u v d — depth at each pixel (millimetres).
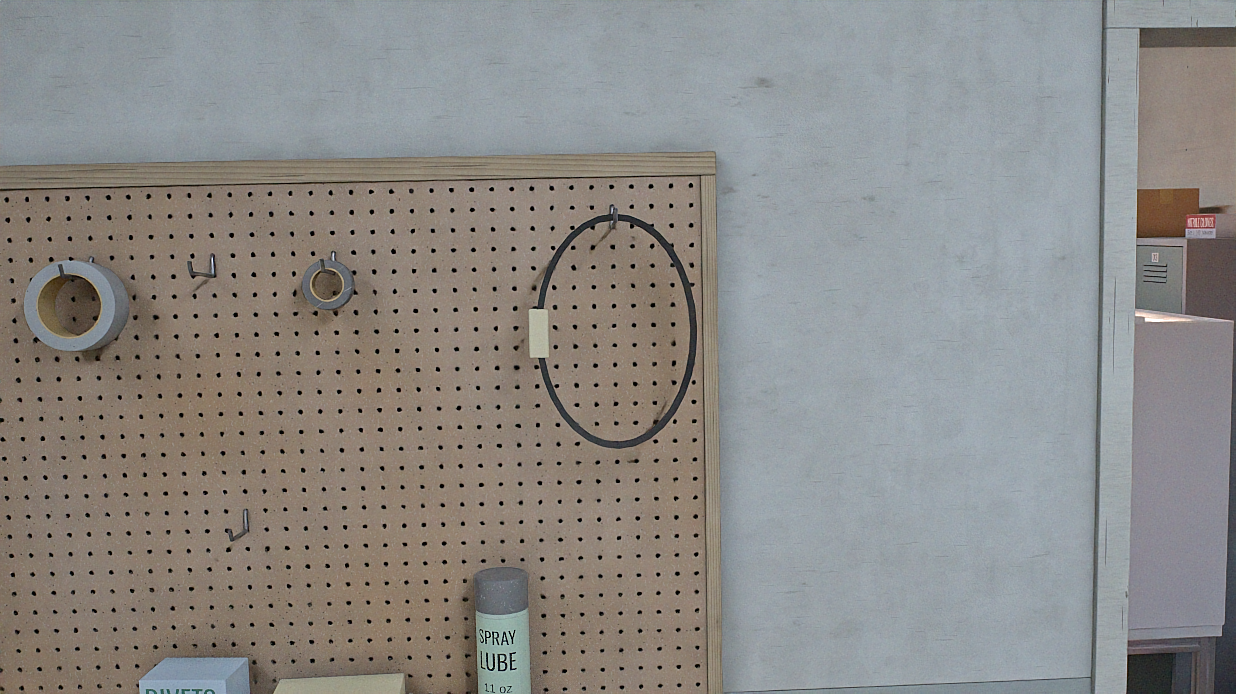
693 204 1523
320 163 1493
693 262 1529
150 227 1495
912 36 1543
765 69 1538
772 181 1552
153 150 1513
